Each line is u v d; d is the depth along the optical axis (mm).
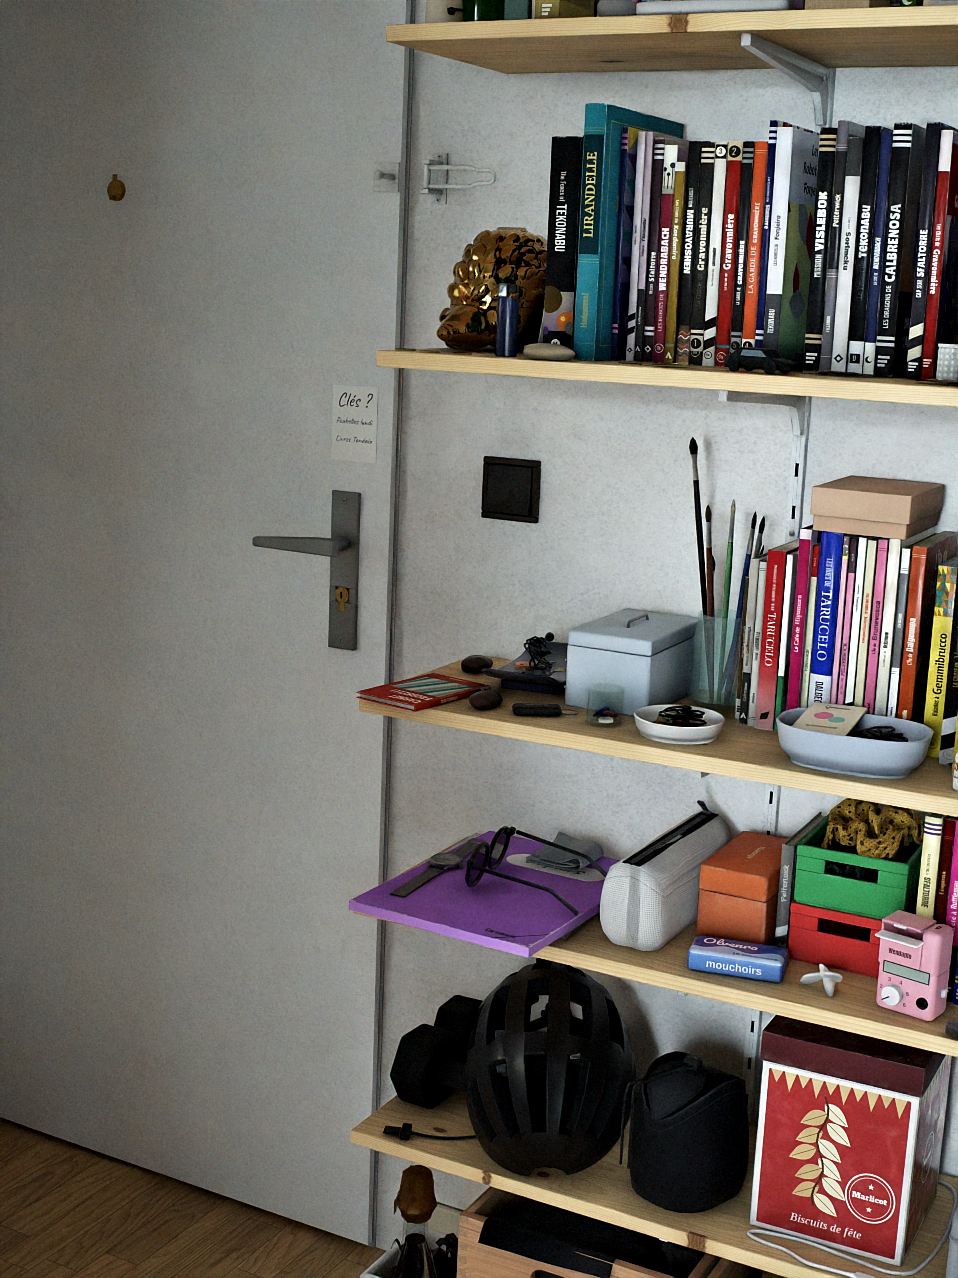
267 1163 2530
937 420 1914
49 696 2589
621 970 1874
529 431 2157
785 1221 1887
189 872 2512
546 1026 2194
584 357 1836
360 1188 2454
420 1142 2064
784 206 1761
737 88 1962
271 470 2330
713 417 2039
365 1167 2443
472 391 2187
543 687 2026
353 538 2276
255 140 2260
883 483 1874
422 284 2197
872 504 1789
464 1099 2179
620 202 1835
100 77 2364
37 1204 2553
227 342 2332
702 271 1818
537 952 1921
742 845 1997
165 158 2333
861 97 1897
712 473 2051
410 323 2214
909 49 1723
